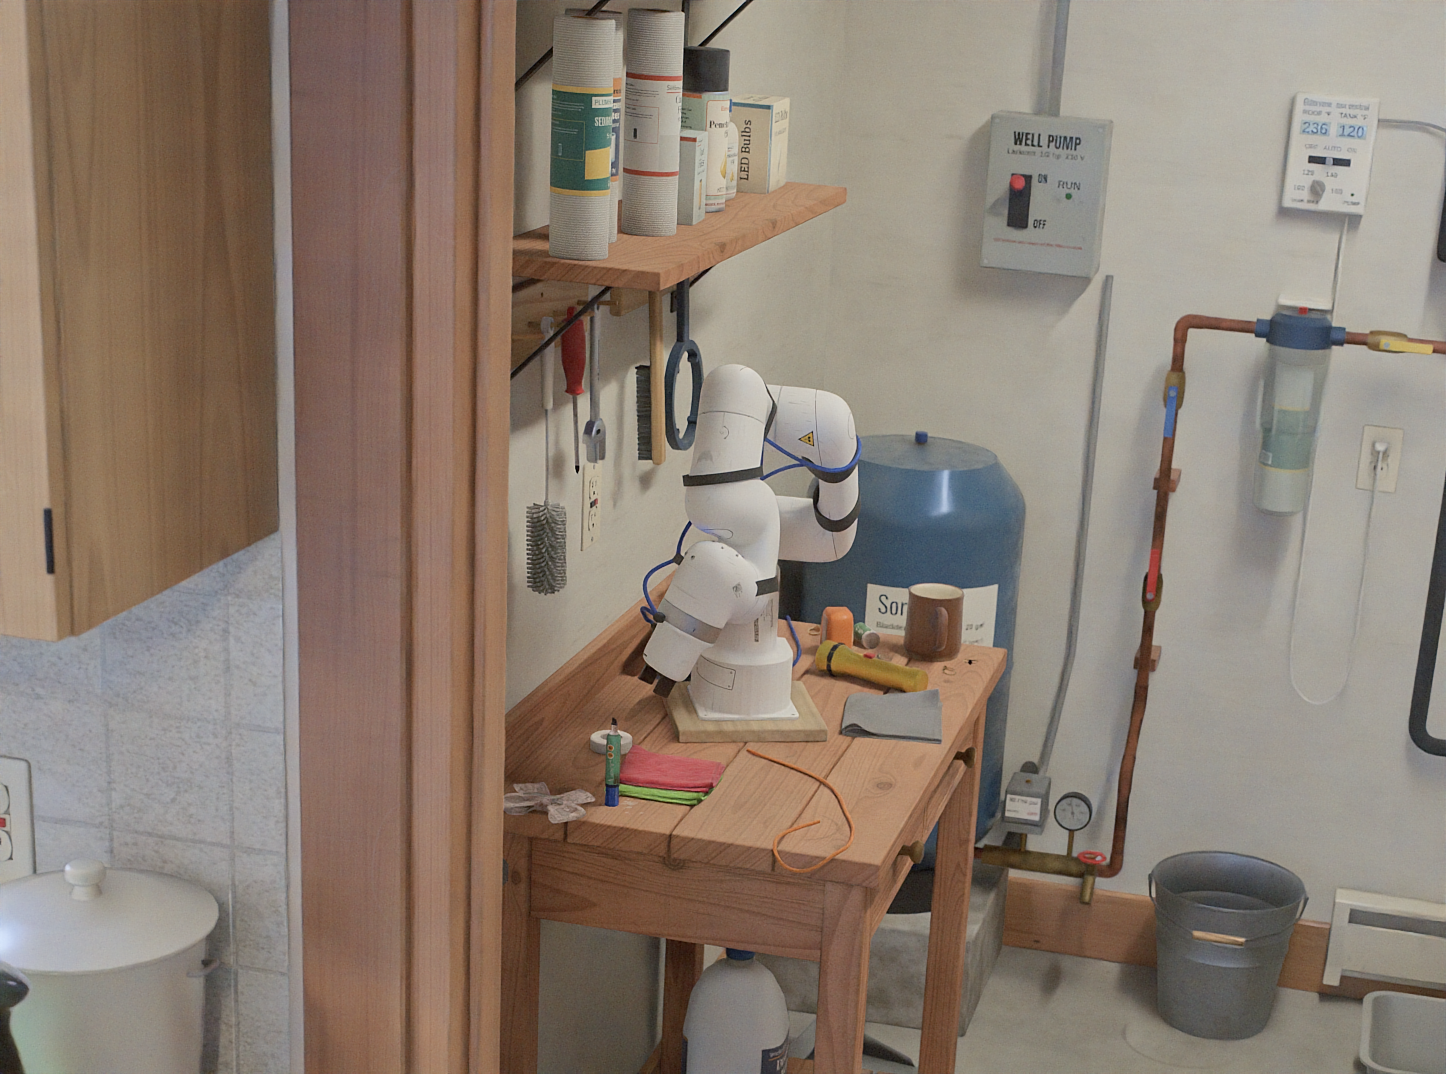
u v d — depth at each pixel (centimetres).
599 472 313.9
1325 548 427.0
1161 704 442.4
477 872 199.0
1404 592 426.6
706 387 280.7
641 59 273.0
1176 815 448.7
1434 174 403.0
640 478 333.3
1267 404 407.4
